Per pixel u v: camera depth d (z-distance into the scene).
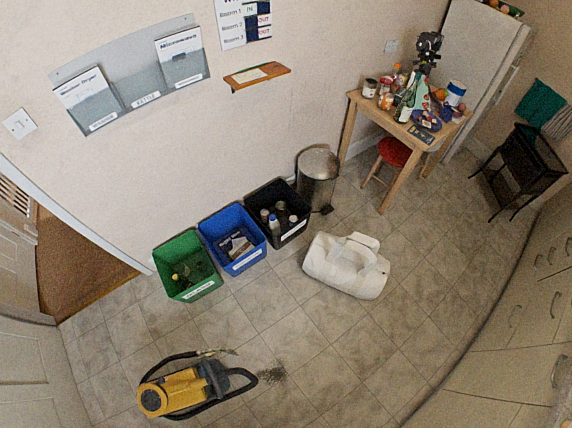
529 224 1.654
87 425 0.833
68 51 0.424
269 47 0.837
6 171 0.477
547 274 0.904
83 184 0.746
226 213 1.465
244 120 1.063
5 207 1.274
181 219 1.292
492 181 1.693
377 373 1.142
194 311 1.343
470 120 1.515
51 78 0.436
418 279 1.444
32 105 0.442
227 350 1.152
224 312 1.348
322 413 1.031
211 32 0.661
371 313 1.339
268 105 1.080
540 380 0.465
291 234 1.501
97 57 0.493
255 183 1.492
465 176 1.950
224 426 0.981
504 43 0.973
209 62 0.746
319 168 1.388
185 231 1.393
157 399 0.761
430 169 1.812
